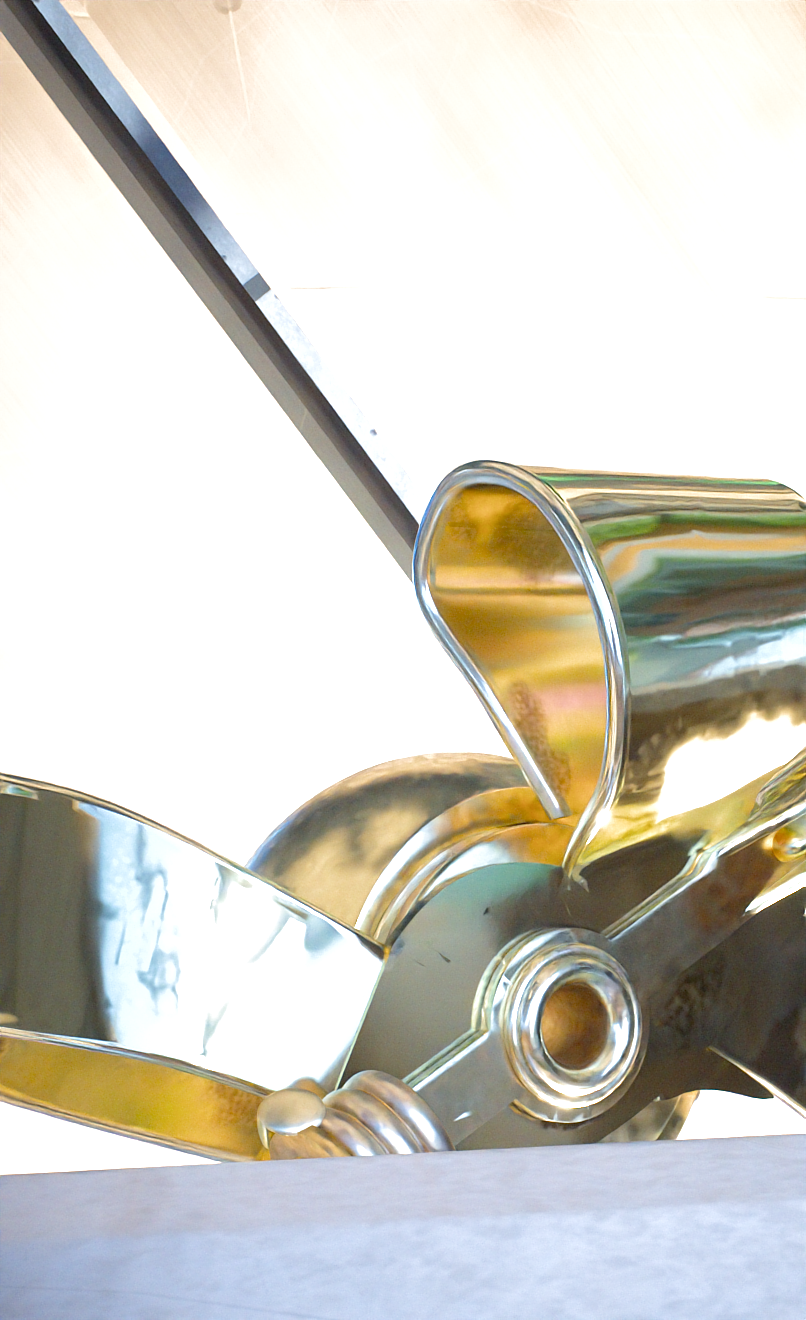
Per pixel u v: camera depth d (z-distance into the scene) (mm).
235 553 403
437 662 410
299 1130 110
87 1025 114
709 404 402
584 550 117
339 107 388
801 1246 72
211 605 405
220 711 410
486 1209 74
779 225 396
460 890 119
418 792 124
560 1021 123
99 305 393
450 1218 73
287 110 388
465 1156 78
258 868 125
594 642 126
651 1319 69
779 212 396
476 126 390
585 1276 71
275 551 404
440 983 118
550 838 123
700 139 392
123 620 405
